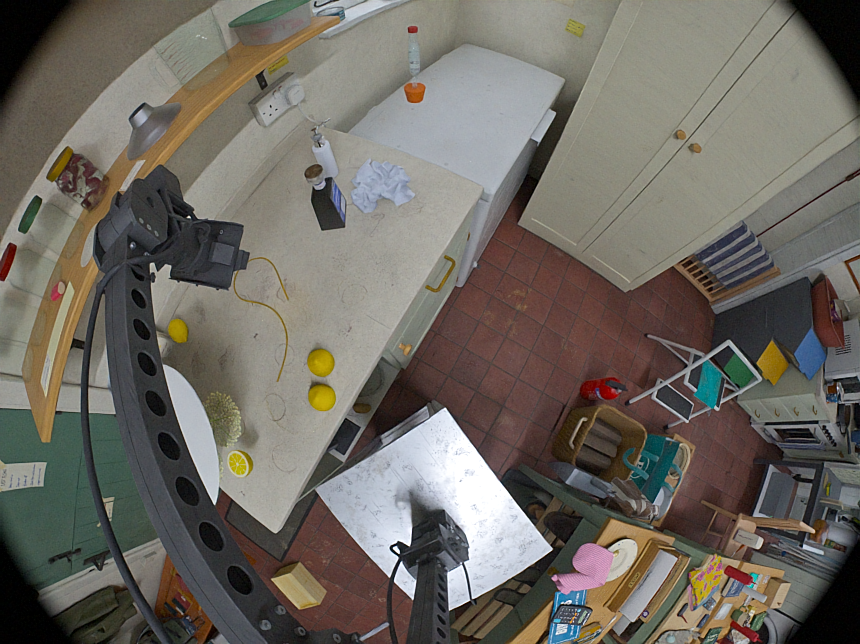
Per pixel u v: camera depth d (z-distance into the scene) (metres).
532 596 0.582
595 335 1.564
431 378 1.504
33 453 0.196
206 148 0.500
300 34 0.338
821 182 0.426
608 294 1.622
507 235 1.693
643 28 0.381
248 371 0.613
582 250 1.538
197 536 0.087
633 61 0.507
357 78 0.804
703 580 0.537
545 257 1.666
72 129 0.158
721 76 0.328
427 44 0.958
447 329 1.562
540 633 0.459
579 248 1.539
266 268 0.671
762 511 0.937
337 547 1.272
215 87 0.304
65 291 0.218
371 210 0.698
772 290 0.996
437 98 0.885
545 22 0.777
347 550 1.270
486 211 0.898
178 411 0.337
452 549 0.384
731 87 0.331
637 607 0.384
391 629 0.186
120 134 0.261
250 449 0.570
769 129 0.322
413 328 1.013
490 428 1.449
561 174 1.168
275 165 0.750
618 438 1.264
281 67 0.524
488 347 1.542
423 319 1.125
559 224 1.480
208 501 0.113
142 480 0.089
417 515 0.554
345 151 0.757
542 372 1.514
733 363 1.271
